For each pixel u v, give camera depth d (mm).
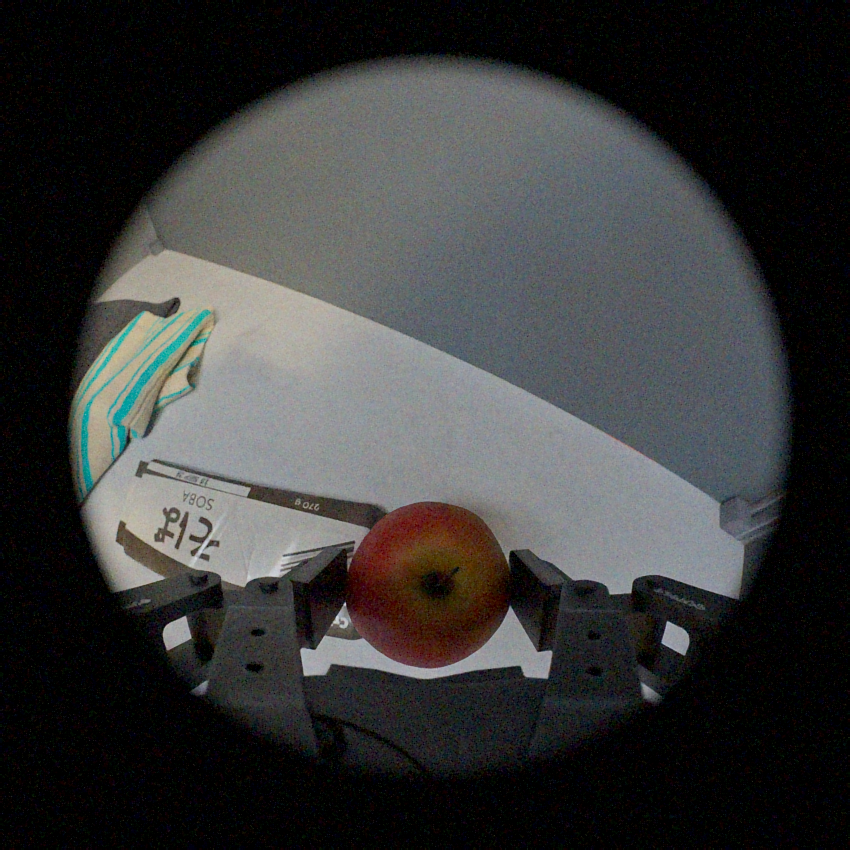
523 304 184
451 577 81
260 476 182
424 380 240
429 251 187
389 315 258
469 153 121
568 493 196
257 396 217
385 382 235
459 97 94
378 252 207
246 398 215
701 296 110
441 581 76
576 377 204
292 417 210
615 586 159
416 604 72
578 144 91
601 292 147
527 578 79
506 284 179
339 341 257
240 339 251
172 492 148
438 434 214
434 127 114
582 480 203
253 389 221
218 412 205
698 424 165
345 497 182
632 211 103
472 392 238
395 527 87
